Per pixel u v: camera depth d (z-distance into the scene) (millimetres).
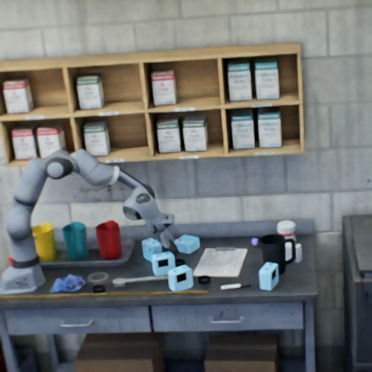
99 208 4083
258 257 3809
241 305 3495
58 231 4135
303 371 4172
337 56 3679
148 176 3991
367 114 3767
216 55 3522
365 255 3426
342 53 3668
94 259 3928
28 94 3784
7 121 3827
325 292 4149
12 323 3641
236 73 3601
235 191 3978
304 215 3994
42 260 3938
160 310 3542
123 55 3692
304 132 3829
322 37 3648
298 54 3489
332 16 3608
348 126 3797
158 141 3898
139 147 3904
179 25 3687
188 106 3643
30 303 3574
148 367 3962
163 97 3675
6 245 4216
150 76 3753
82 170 3512
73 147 3957
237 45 3698
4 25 3763
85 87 3691
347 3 3581
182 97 3807
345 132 3810
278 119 3664
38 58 3800
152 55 3633
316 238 4036
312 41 3659
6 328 3673
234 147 3734
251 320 3519
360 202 3939
